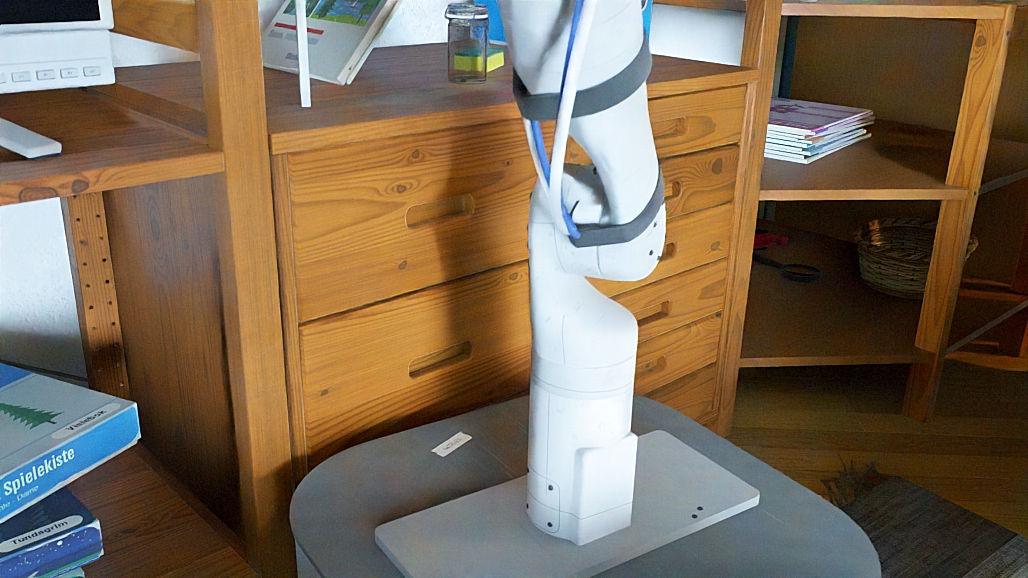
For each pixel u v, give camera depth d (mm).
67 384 1061
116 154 835
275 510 1012
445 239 1071
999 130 2085
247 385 943
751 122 1427
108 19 890
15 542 871
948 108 2174
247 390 945
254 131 871
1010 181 1678
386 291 1033
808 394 1813
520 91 665
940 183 1589
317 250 957
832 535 878
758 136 1449
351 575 807
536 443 835
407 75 1246
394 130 974
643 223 722
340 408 1035
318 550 838
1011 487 1523
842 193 1538
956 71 2141
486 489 918
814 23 2430
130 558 1048
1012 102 2051
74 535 893
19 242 1328
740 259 1513
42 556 876
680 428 1060
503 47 1560
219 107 843
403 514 892
